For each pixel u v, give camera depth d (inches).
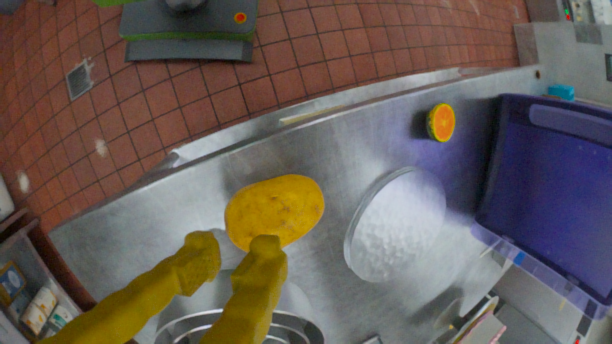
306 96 44.28
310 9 38.75
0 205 23.41
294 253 11.26
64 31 24.77
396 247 12.64
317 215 8.19
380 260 12.58
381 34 43.81
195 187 9.01
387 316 16.13
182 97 38.07
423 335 21.33
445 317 20.00
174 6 23.31
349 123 9.95
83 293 42.13
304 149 9.77
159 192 8.64
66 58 27.21
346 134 10.07
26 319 17.81
